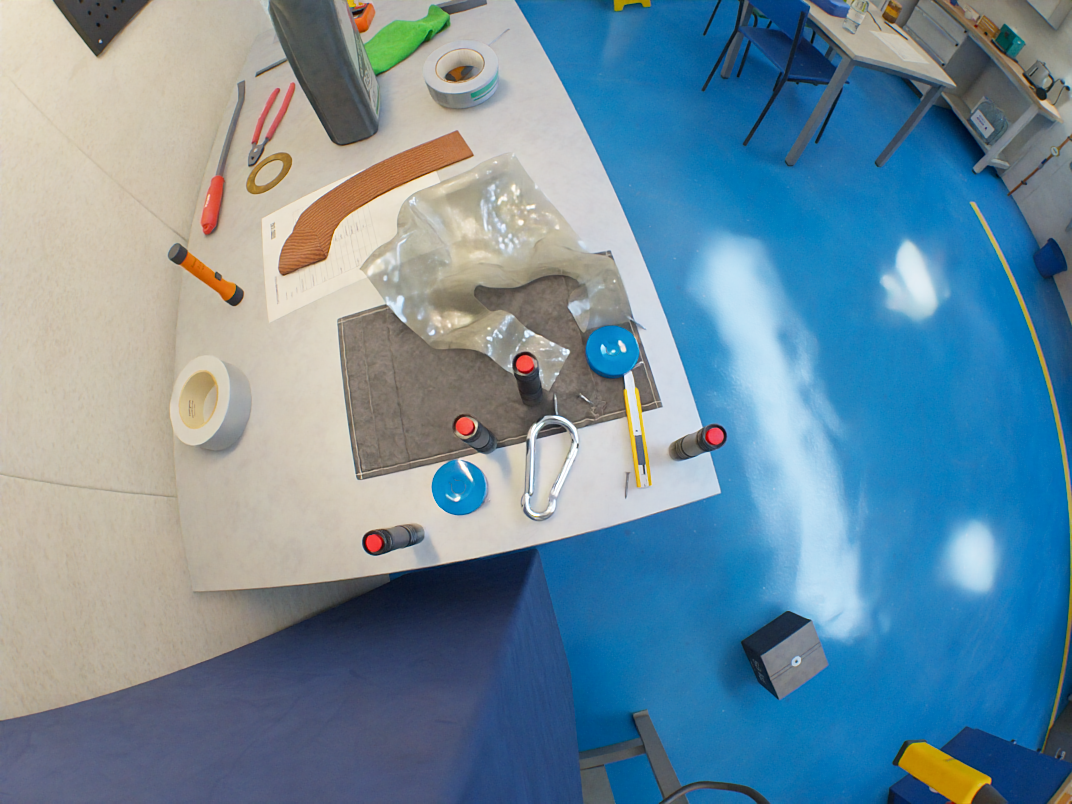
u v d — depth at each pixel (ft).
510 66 2.105
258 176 1.988
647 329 1.662
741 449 4.432
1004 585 3.625
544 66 2.095
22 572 0.630
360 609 2.441
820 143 5.552
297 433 1.609
